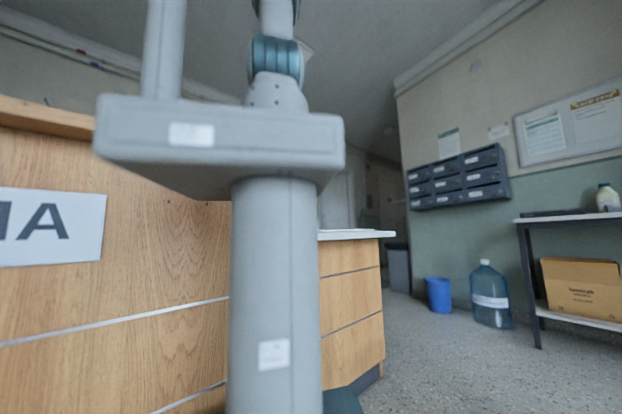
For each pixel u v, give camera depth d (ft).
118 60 7.187
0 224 1.280
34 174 1.395
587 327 4.550
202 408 1.834
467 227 6.558
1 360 1.235
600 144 4.536
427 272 7.522
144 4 5.720
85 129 1.410
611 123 4.430
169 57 1.018
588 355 3.953
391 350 4.383
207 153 0.825
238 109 0.877
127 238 1.653
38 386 1.306
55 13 5.855
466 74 6.803
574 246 4.779
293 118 0.925
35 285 1.344
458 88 6.981
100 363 1.483
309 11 6.060
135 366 1.596
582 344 4.330
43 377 1.322
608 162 4.457
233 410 0.934
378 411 2.885
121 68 7.264
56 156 1.466
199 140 0.818
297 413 0.932
